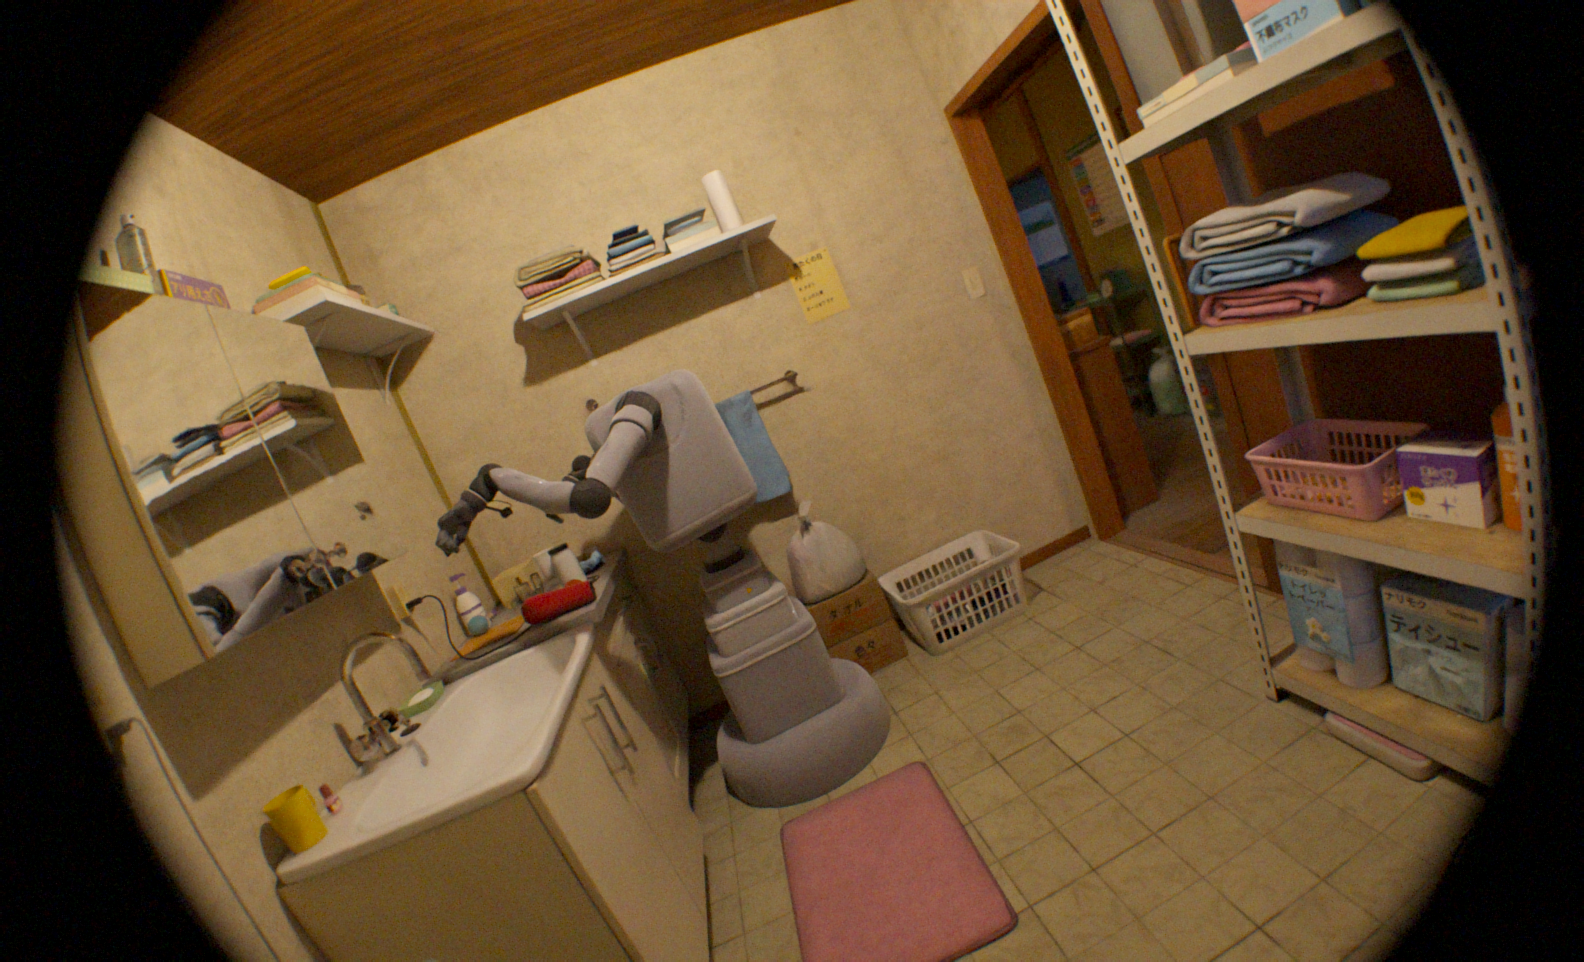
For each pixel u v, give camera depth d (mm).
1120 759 1532
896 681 2332
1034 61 3988
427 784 1245
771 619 1957
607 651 1674
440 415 2308
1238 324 1195
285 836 928
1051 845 1377
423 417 2298
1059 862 1324
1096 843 1329
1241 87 929
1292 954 909
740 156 2397
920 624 2343
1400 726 1111
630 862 1170
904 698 2205
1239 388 1699
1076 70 1245
